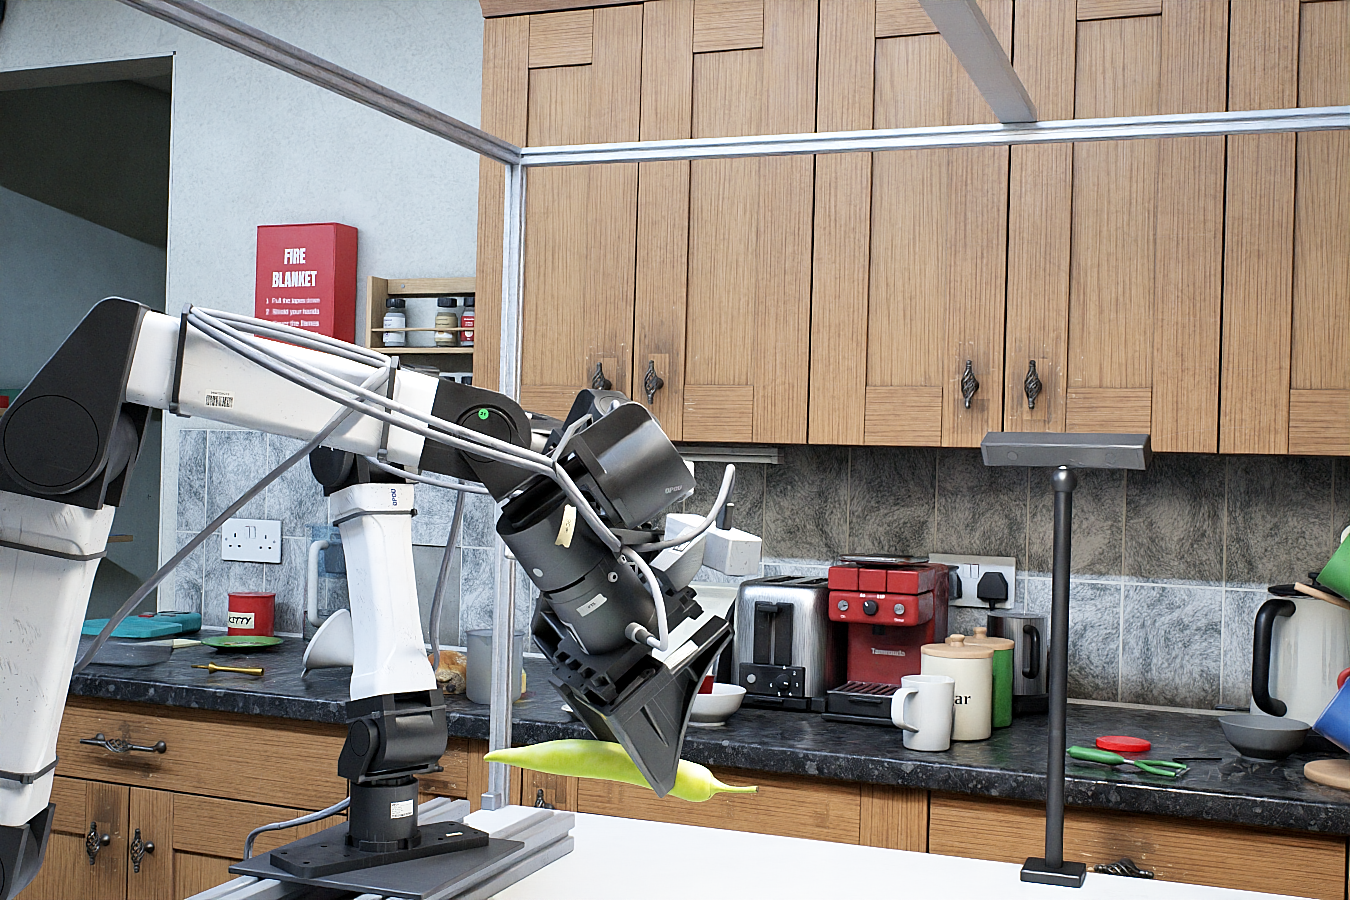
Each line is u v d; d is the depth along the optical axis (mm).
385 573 1393
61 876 2554
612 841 1658
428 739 1379
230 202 3166
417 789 1405
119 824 2499
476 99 2942
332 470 1400
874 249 2322
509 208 1810
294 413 927
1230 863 1839
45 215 4537
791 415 2362
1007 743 2099
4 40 3414
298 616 3075
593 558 952
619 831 1703
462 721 2225
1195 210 2137
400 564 1404
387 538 1400
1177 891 1521
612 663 961
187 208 3209
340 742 2335
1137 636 2447
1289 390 2087
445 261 2963
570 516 941
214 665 2527
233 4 3170
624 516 951
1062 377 2204
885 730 2176
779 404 2370
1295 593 2137
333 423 913
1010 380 2233
